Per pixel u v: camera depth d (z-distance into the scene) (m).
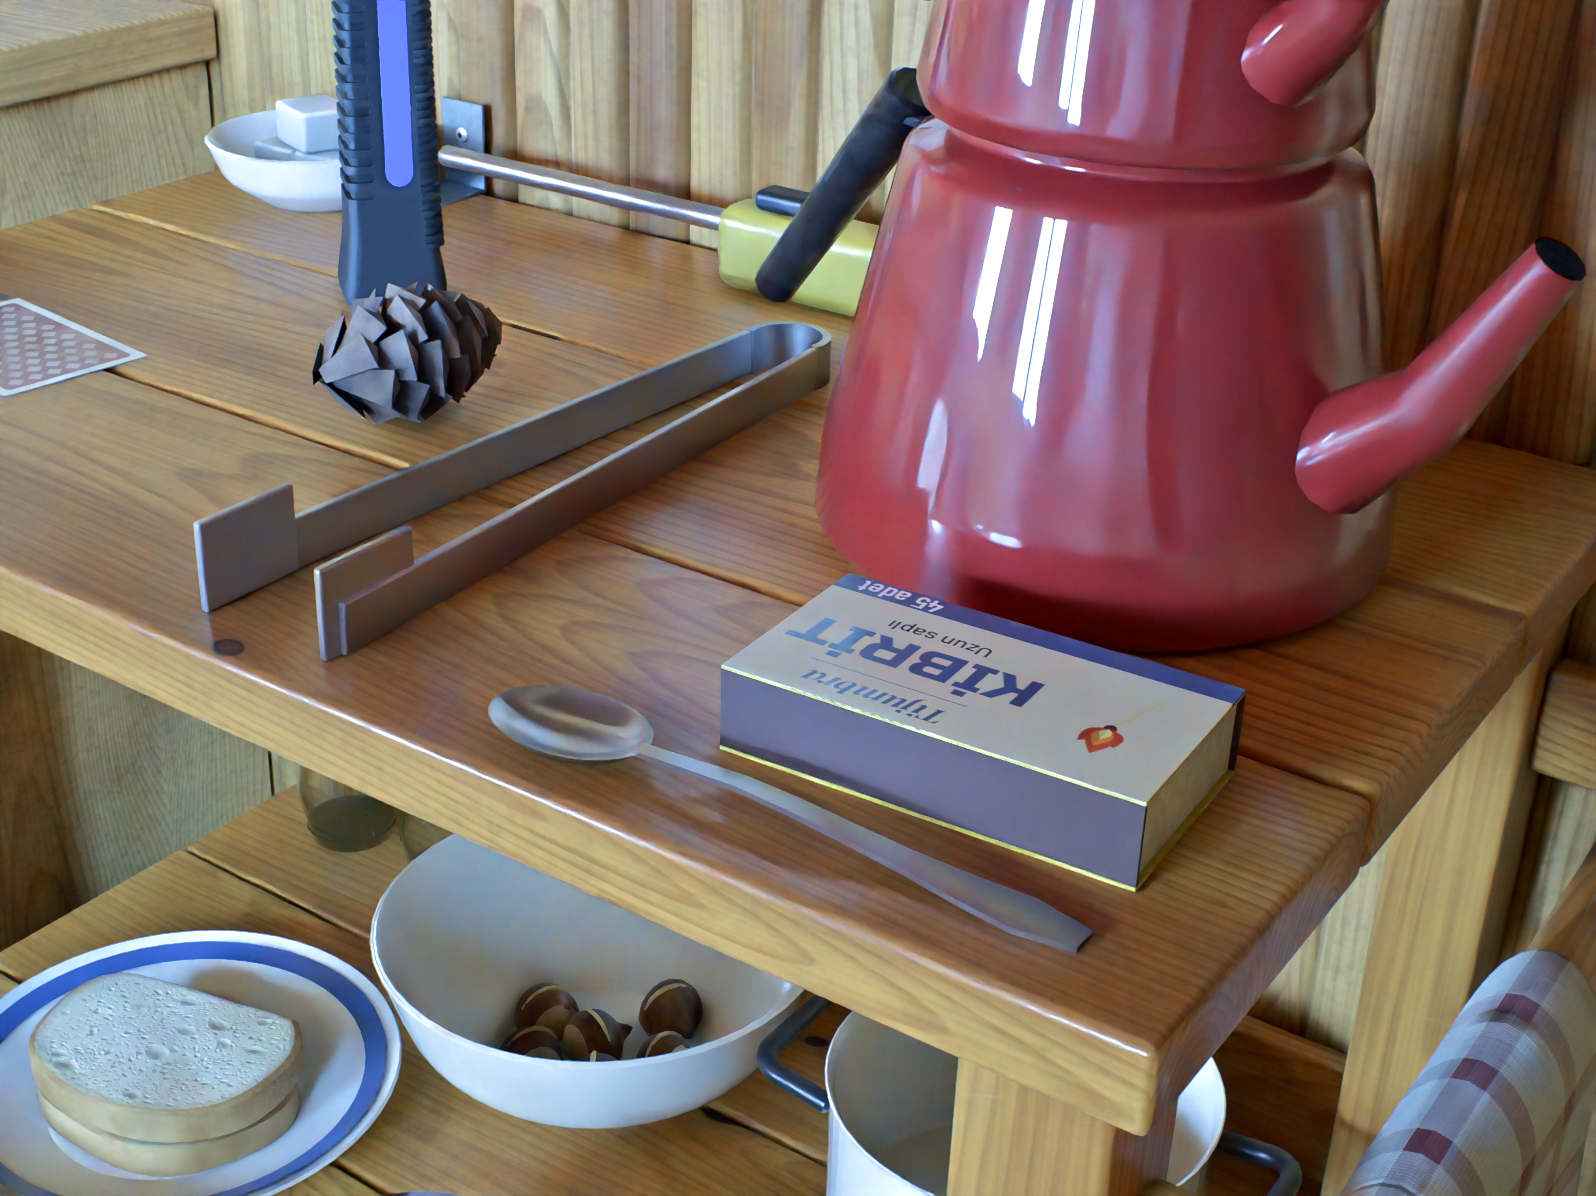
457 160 0.915
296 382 0.745
